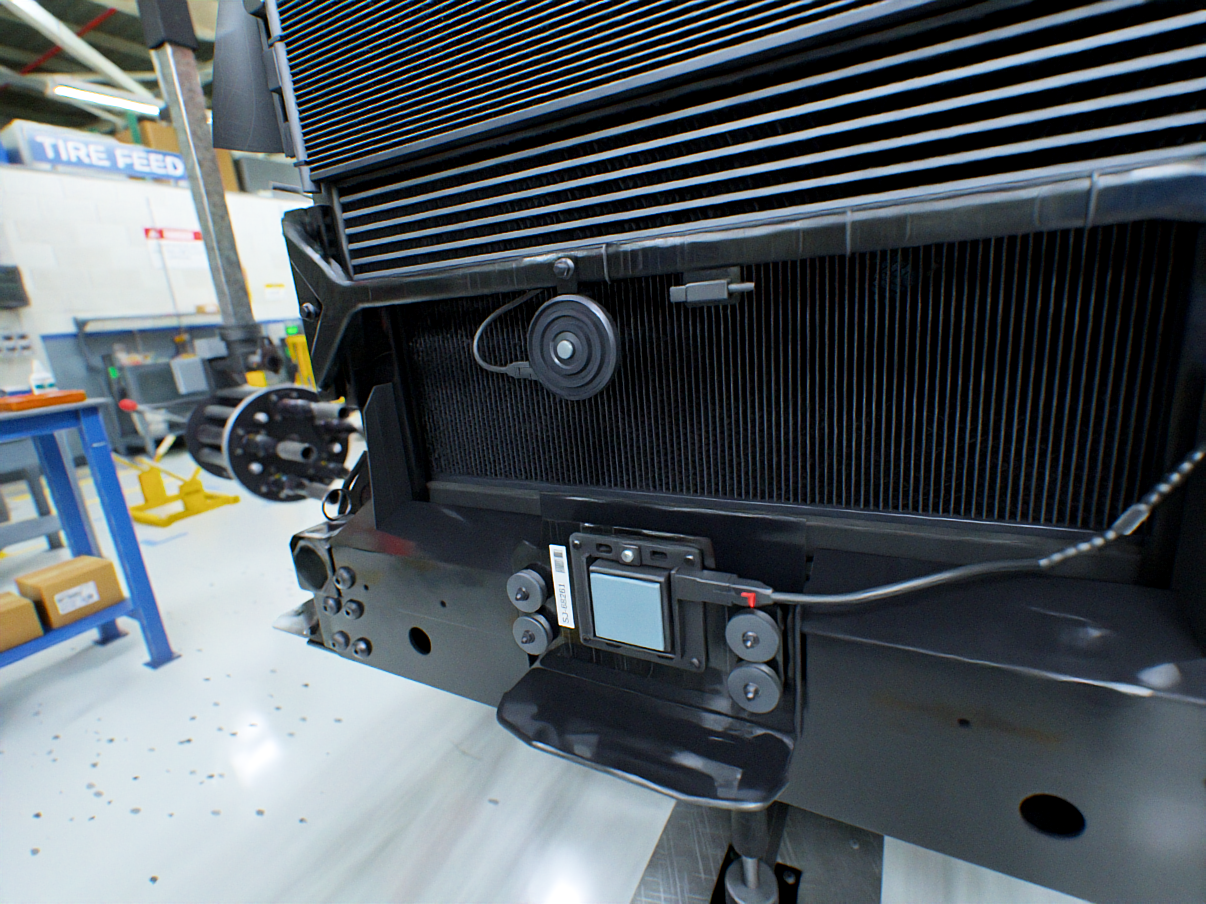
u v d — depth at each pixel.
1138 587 0.408
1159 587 0.414
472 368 0.741
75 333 5.228
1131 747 0.366
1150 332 0.429
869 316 0.529
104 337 5.416
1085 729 0.376
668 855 1.097
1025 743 0.396
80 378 5.272
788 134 0.443
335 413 1.795
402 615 0.705
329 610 0.762
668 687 0.538
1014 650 0.396
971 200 0.355
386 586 0.696
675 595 0.465
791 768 0.497
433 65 0.544
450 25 0.527
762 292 0.544
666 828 1.155
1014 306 0.456
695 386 0.604
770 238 0.414
